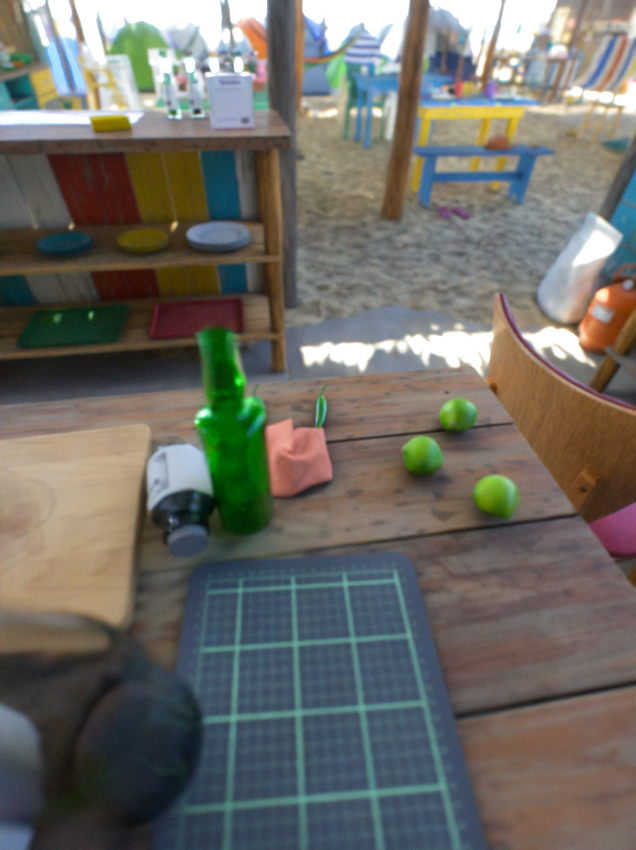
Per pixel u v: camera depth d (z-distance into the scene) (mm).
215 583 392
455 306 2529
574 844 274
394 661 346
